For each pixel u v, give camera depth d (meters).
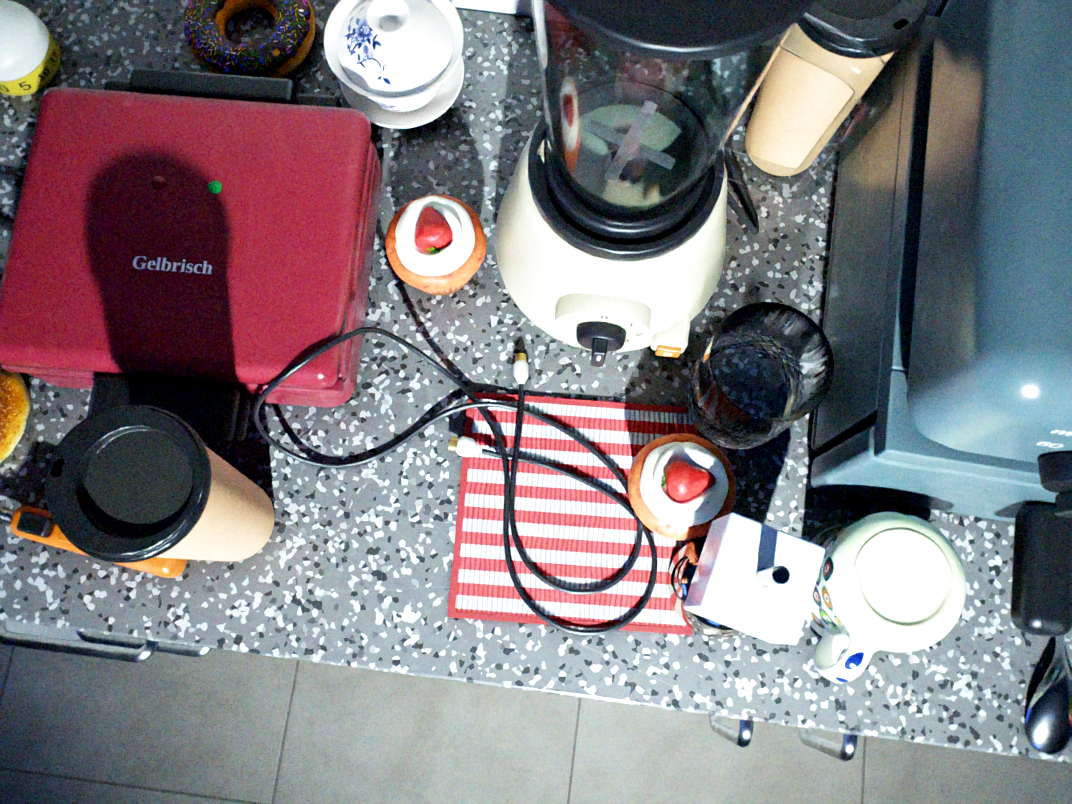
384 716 1.522
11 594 0.704
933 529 0.635
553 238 0.632
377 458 0.728
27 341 0.654
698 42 0.388
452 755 1.509
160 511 0.524
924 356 0.518
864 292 0.648
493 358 0.750
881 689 0.694
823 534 0.710
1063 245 0.449
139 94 0.701
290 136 0.692
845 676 0.629
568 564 0.710
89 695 1.524
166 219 0.676
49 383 0.721
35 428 0.733
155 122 0.693
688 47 0.388
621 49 0.396
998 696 0.694
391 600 0.705
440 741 1.514
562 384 0.745
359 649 0.697
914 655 0.700
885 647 0.621
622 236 0.615
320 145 0.691
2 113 0.795
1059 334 0.439
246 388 0.682
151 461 0.530
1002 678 0.697
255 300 0.662
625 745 1.515
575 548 0.712
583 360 0.750
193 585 0.706
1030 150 0.465
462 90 0.804
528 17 0.823
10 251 0.671
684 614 0.690
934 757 1.516
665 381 0.747
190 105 0.697
